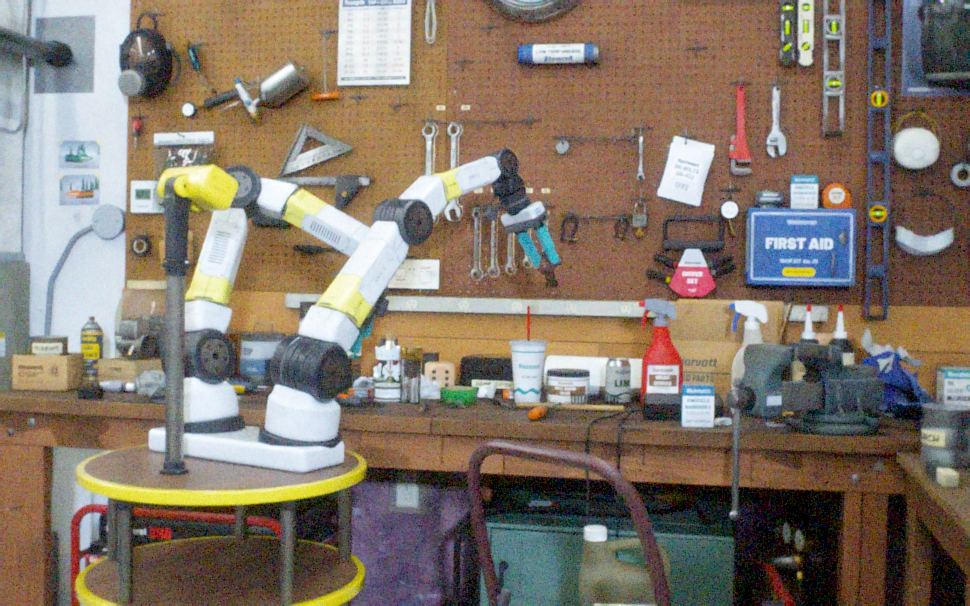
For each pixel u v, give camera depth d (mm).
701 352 2792
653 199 3115
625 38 3128
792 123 3035
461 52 3226
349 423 2552
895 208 2981
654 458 2431
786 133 3039
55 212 3528
